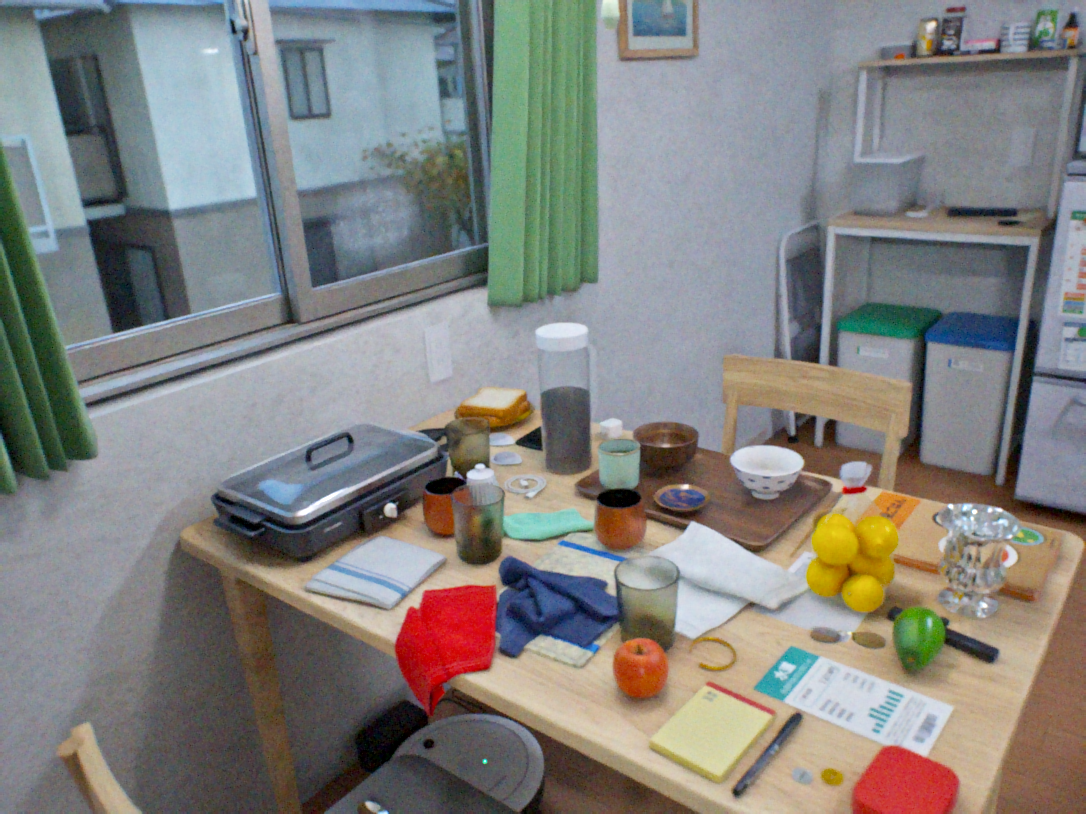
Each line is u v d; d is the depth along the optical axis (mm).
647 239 2434
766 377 1900
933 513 1315
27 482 1241
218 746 1587
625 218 2327
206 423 1449
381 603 1181
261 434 1539
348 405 1685
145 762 1474
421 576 1240
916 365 3093
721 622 1107
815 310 3483
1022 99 2885
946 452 3047
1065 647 2114
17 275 1127
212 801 1599
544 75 1830
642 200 2377
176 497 1430
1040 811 1663
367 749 1812
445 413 1873
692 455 1497
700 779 868
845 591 1105
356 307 1738
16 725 1291
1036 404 2600
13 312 1108
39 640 1295
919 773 824
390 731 1837
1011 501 2816
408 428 1803
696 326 2757
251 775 1661
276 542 1308
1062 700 1943
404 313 1790
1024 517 2715
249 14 1436
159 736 1486
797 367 1856
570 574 1232
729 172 2745
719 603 1144
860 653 1039
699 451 1585
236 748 1621
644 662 963
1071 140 2808
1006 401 2913
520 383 2098
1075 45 2701
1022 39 2746
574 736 943
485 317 1954
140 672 1436
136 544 1389
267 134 1511
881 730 916
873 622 1095
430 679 1030
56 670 1324
